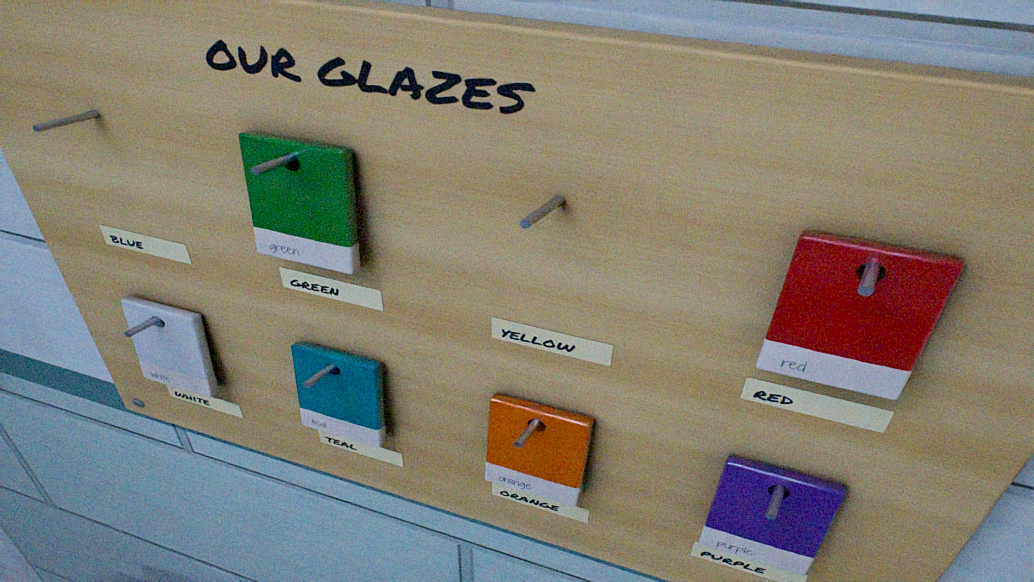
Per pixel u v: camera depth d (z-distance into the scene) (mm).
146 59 322
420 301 356
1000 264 246
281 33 290
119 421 585
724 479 344
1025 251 241
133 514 696
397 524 530
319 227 332
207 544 678
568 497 389
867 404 301
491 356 363
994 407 281
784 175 253
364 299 369
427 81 280
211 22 298
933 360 277
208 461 574
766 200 261
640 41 244
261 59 300
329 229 330
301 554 620
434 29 266
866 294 238
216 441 549
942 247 250
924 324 257
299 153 313
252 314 410
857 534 349
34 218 427
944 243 248
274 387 448
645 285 303
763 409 322
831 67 227
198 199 367
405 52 276
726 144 254
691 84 245
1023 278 246
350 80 291
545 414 362
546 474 385
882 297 257
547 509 426
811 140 243
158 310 426
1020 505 324
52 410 617
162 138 349
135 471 634
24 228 464
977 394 280
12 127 383
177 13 301
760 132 247
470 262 329
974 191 235
